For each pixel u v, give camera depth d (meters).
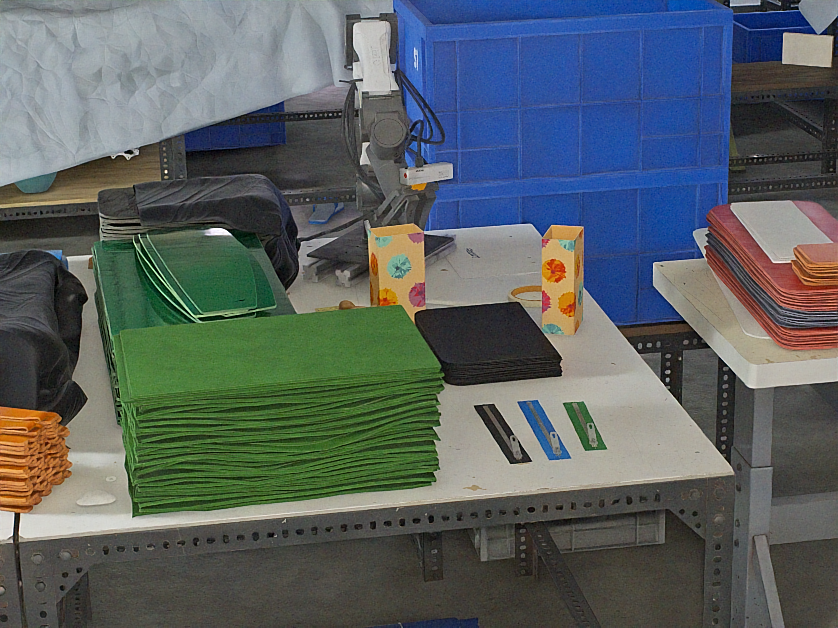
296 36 5.937
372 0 5.972
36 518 2.423
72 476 2.547
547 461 2.556
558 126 3.627
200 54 5.916
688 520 2.527
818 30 6.584
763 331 3.020
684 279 3.293
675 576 3.873
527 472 2.523
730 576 2.561
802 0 6.598
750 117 7.735
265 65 5.960
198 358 2.483
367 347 2.507
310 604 3.796
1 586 2.379
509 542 3.940
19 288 2.863
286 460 2.446
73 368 2.894
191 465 2.411
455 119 3.588
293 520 2.426
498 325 2.974
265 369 2.437
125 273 2.945
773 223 3.213
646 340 3.791
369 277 3.264
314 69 5.962
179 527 2.403
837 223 3.245
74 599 3.476
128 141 5.959
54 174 6.102
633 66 3.614
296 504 2.444
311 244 3.549
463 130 3.597
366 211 3.368
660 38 3.605
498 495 2.464
